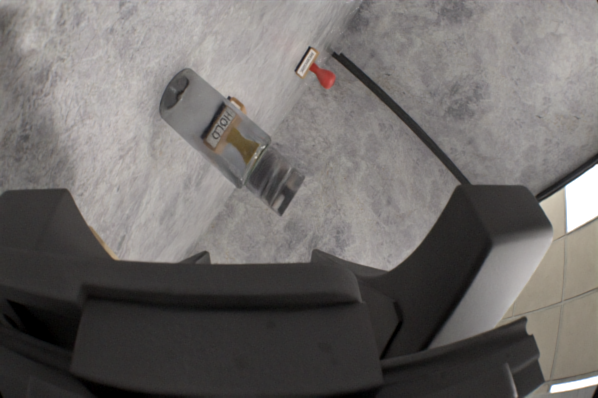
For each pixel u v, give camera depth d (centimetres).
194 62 19.1
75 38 8.2
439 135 93.5
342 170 82.2
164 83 17.1
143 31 12.1
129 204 21.4
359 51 90.7
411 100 91.6
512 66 63.0
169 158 24.7
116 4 9.3
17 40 5.4
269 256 68.5
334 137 84.8
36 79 7.2
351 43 90.3
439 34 71.6
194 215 46.3
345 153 84.3
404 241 81.8
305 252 71.6
